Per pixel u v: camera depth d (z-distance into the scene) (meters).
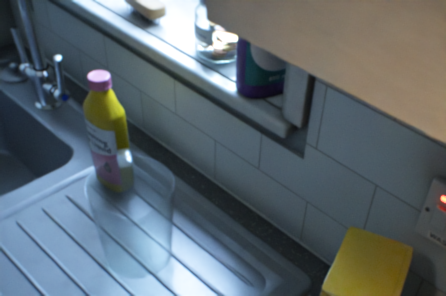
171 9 0.975
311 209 0.819
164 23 0.934
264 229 0.895
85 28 1.039
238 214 0.916
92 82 0.807
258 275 0.830
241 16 0.259
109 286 0.798
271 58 0.739
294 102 0.723
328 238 0.824
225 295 0.800
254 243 0.867
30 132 1.127
